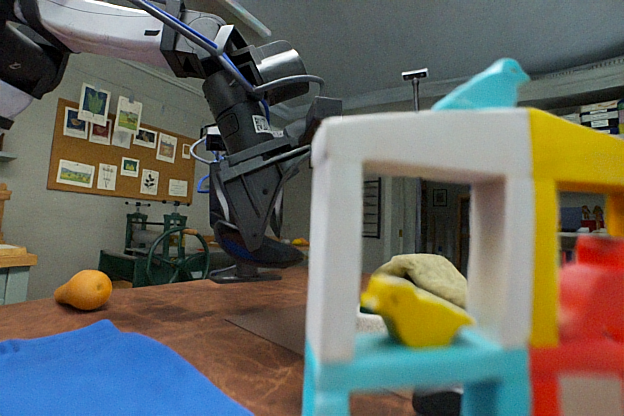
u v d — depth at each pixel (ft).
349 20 5.825
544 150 0.291
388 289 0.277
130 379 0.763
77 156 5.207
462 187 15.640
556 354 0.277
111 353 0.913
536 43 5.980
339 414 0.243
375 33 6.200
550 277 0.282
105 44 1.079
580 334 0.291
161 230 6.825
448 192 16.028
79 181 5.240
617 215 0.360
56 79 1.202
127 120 5.408
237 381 0.875
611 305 0.298
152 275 4.646
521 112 0.291
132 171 6.169
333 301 0.250
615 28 5.544
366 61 7.395
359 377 0.251
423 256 1.595
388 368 0.255
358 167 0.260
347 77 8.320
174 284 2.301
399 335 0.276
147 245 6.504
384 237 8.802
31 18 1.000
